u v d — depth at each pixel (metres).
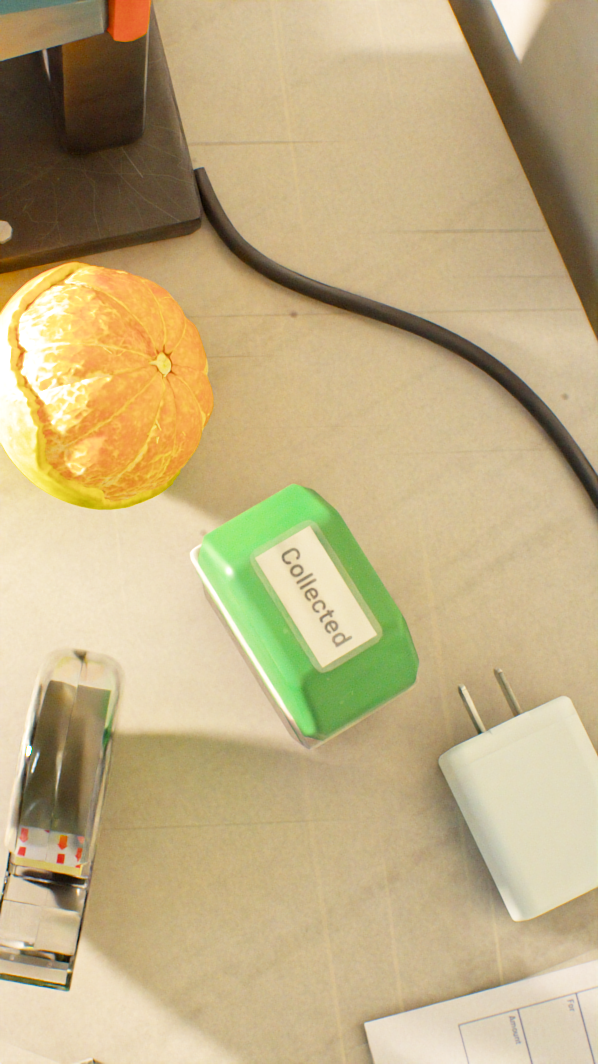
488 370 0.725
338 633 0.631
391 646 0.636
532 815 0.677
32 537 0.710
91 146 0.707
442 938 0.695
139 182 0.718
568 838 0.676
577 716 0.686
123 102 0.678
